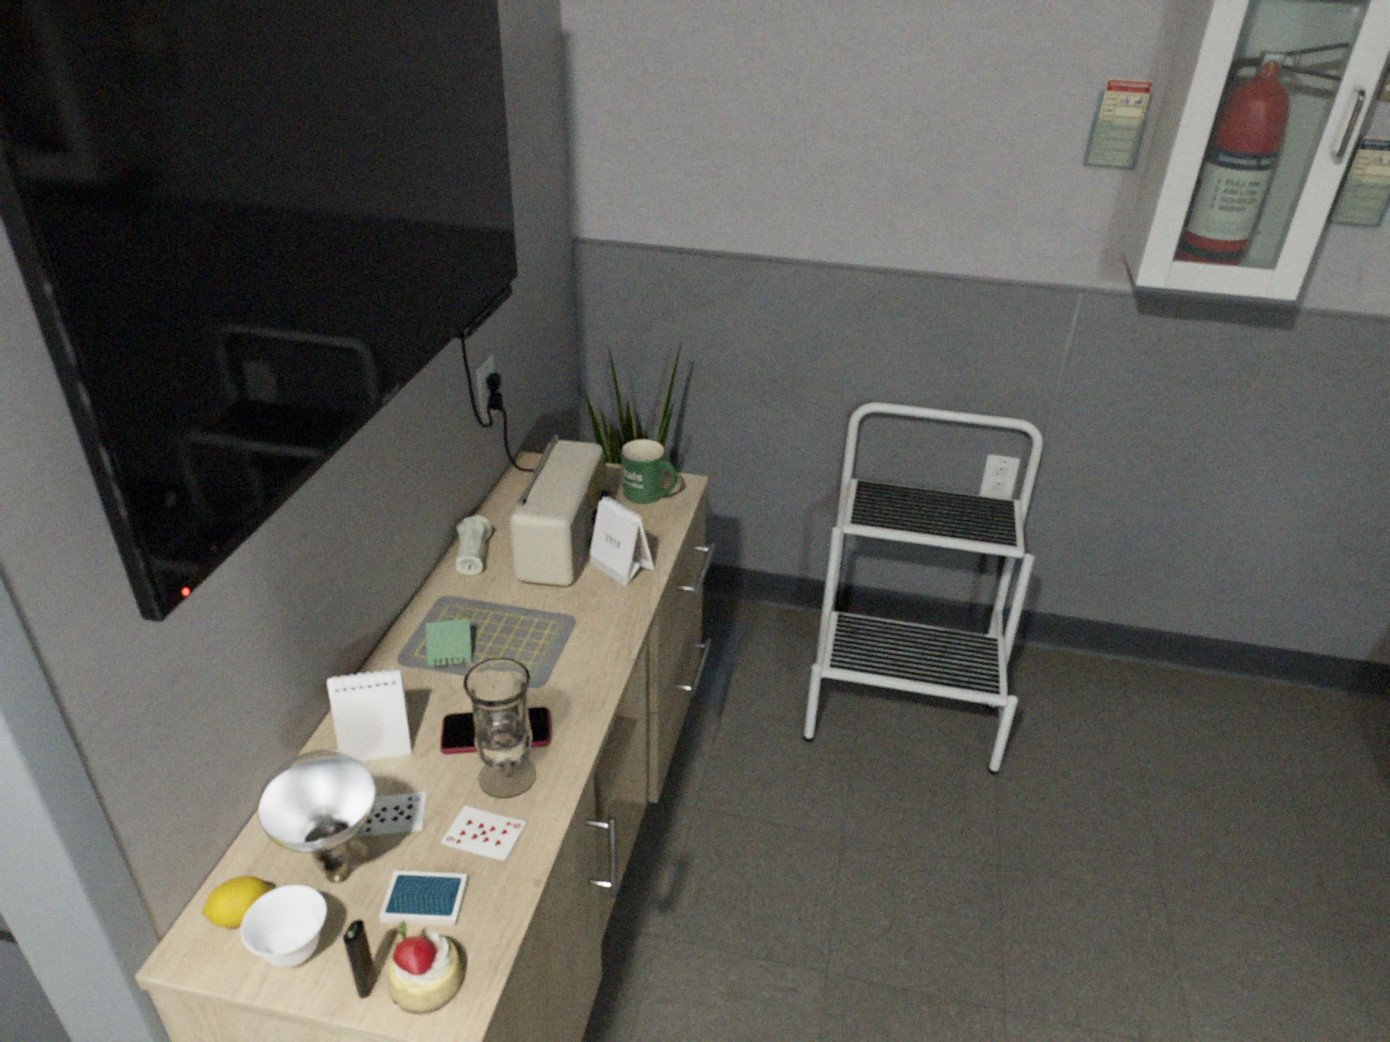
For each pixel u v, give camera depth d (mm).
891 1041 1727
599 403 2277
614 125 2113
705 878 1983
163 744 1140
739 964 1835
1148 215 1857
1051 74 1895
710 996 1784
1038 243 2060
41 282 805
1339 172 1715
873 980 1817
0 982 1349
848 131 2022
